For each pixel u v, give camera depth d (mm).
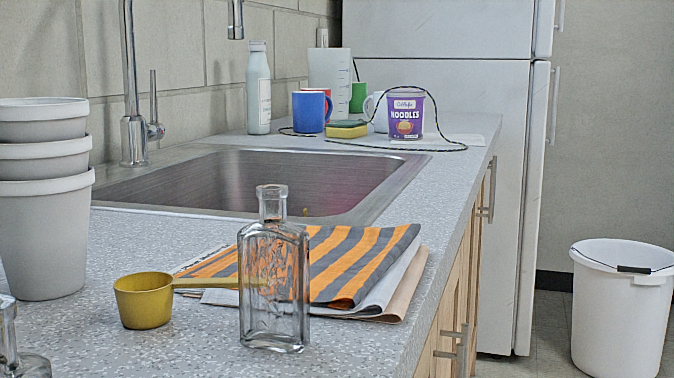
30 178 447
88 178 478
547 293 2921
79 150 465
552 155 2834
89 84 1028
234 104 1546
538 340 2442
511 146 2092
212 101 1436
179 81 1293
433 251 601
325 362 384
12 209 449
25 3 886
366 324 439
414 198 821
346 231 604
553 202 2874
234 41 1524
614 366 2105
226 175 1229
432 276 534
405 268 508
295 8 1907
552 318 2645
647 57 2644
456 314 1287
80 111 464
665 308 2069
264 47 1426
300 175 1205
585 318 2148
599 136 2761
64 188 457
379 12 2130
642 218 2777
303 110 1461
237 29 931
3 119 432
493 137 1461
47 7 927
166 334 422
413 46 2120
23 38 887
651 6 2602
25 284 470
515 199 2123
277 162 1215
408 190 868
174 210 744
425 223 700
